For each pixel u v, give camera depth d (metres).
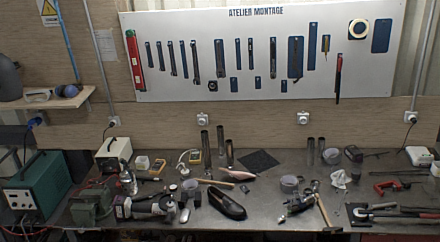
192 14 2.280
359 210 2.072
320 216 2.119
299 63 2.373
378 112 2.516
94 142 2.859
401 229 2.000
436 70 2.505
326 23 2.234
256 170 2.519
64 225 2.202
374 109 2.507
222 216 2.171
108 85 2.601
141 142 2.820
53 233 3.115
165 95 2.578
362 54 2.308
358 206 2.151
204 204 2.269
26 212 2.573
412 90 2.550
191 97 2.567
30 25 2.433
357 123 2.572
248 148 2.758
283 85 2.459
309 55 2.341
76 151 2.932
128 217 2.194
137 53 2.397
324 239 2.879
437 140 2.597
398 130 2.570
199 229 2.108
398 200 2.189
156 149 2.833
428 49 2.402
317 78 2.413
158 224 2.152
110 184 2.504
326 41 2.248
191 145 2.792
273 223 2.096
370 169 2.451
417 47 2.402
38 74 2.608
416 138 2.588
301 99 2.519
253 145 2.741
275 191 2.326
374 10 2.173
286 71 2.409
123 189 2.360
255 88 2.488
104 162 2.552
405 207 2.125
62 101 2.413
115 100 2.656
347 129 2.602
